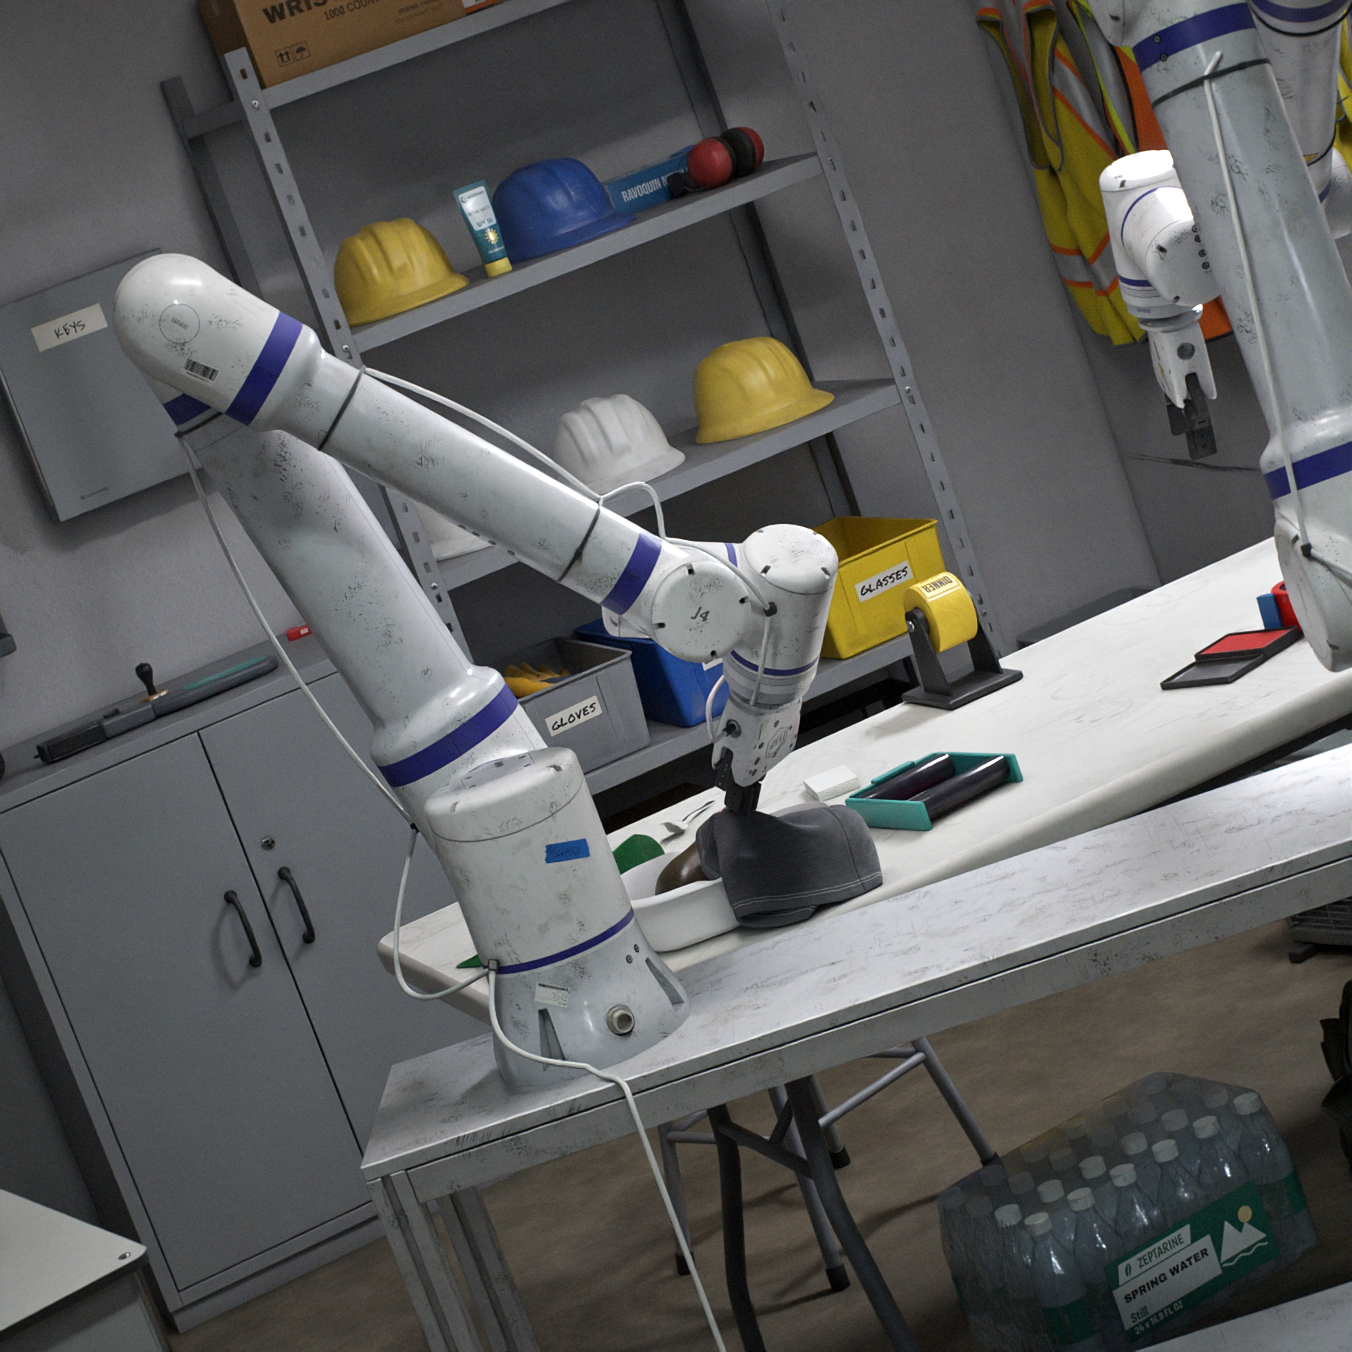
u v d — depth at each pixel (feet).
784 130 20.200
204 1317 17.937
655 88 19.905
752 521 20.287
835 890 12.187
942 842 12.493
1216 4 10.659
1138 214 12.599
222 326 10.701
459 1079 11.342
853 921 11.509
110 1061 17.650
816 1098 16.708
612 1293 16.307
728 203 18.487
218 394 10.780
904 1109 17.341
